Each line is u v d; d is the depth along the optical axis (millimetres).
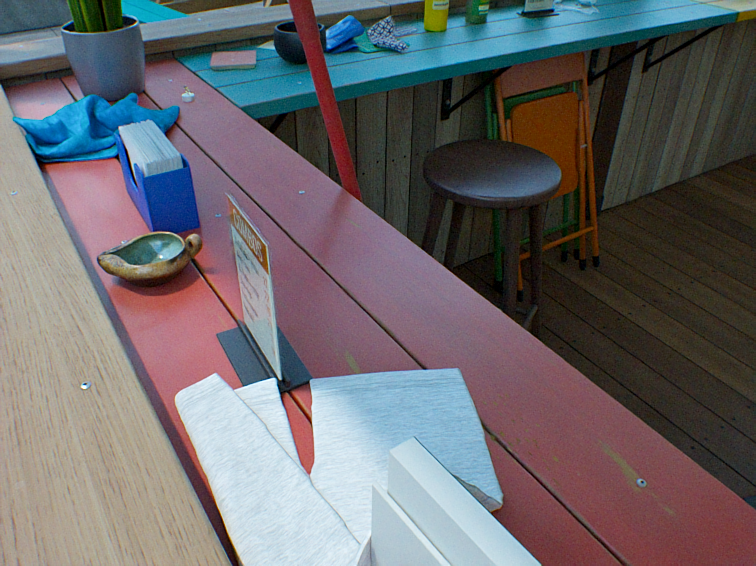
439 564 344
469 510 331
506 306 1538
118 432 505
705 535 488
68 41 1182
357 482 524
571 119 2212
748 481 1675
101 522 439
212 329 688
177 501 454
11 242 735
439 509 335
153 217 817
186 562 416
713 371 2014
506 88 2022
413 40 1617
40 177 872
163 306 720
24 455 485
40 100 1262
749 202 2939
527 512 506
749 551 476
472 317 707
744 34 2761
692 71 2682
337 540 476
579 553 477
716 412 1871
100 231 852
